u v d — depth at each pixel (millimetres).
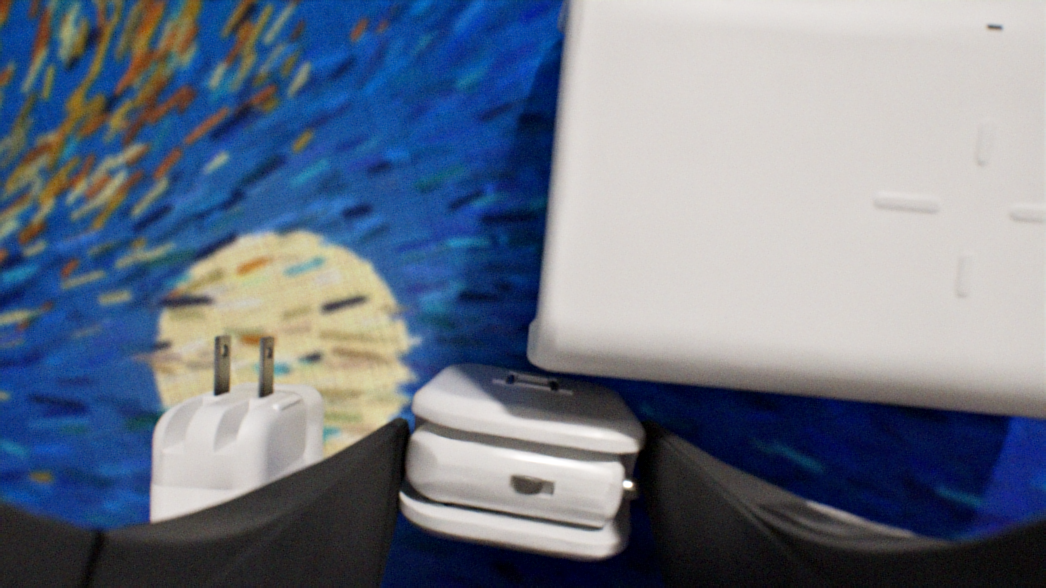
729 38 101
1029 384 104
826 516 76
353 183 182
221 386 156
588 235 104
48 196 185
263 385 154
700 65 101
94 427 187
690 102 102
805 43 100
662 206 103
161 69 182
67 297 185
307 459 167
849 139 101
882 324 103
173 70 182
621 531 131
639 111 102
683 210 103
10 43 184
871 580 54
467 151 180
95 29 183
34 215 185
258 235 183
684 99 102
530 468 123
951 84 100
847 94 101
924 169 101
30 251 185
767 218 103
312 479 92
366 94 181
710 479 95
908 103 100
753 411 180
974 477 179
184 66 182
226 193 183
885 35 100
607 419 127
